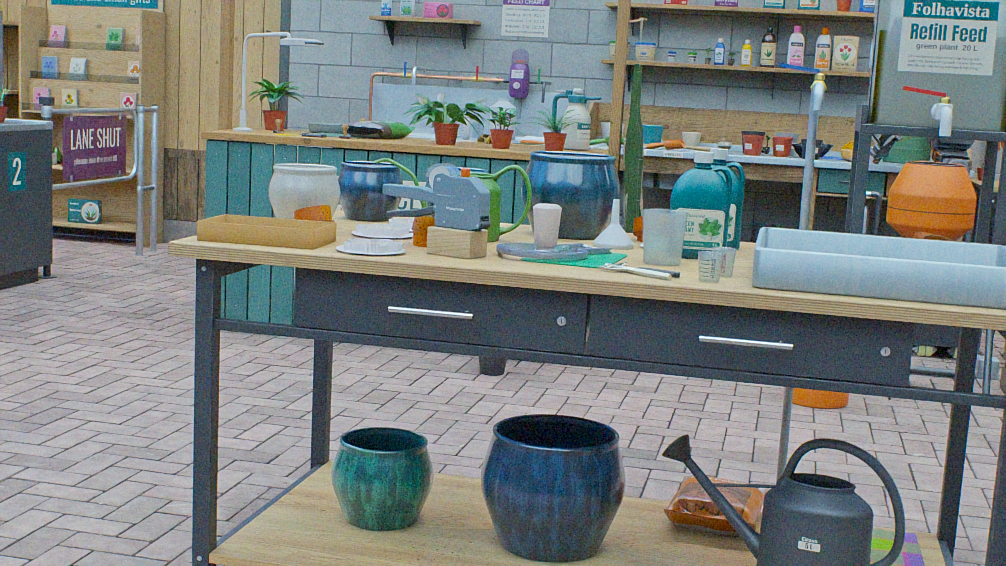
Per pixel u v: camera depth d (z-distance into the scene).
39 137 6.785
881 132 2.701
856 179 2.726
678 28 7.766
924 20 2.659
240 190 5.786
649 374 5.505
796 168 7.033
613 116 5.636
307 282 2.548
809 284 2.328
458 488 3.194
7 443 4.022
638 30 7.821
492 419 4.637
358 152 5.635
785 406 3.144
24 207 6.707
